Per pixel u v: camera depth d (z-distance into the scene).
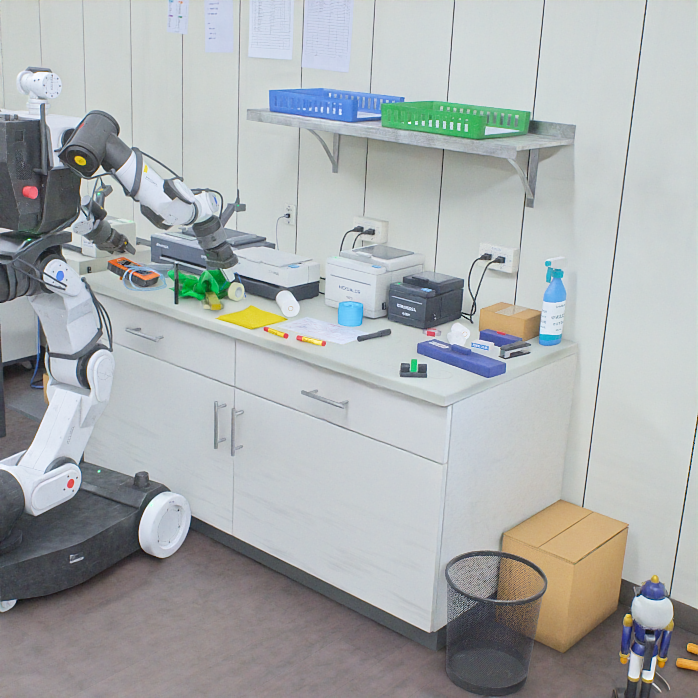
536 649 2.916
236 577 3.206
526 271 3.153
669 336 2.897
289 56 3.590
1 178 2.723
